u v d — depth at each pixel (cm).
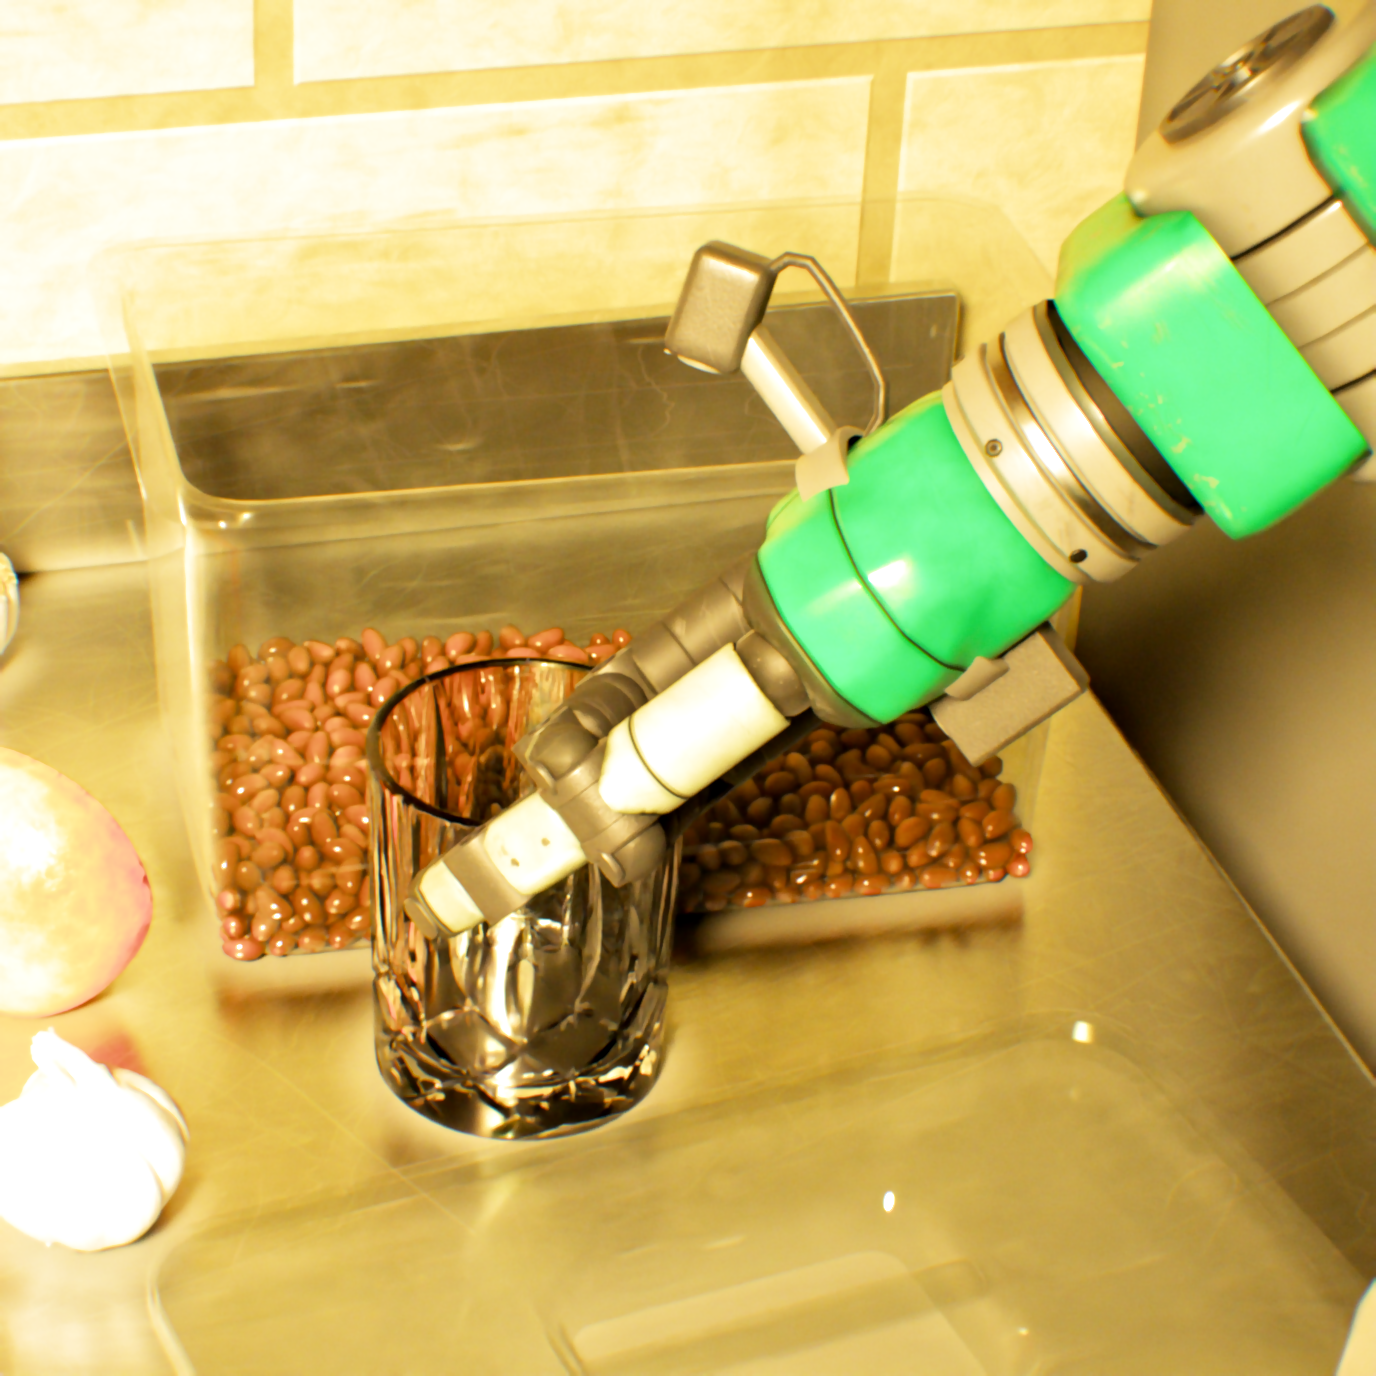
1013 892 109.9
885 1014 104.7
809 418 86.4
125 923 100.7
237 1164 98.1
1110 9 125.9
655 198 124.7
